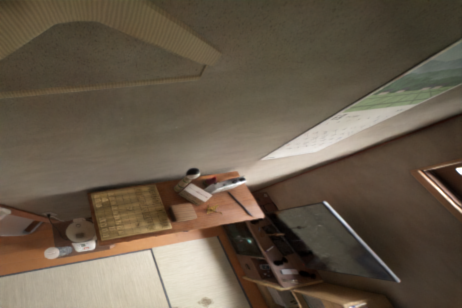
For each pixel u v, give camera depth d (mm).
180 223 714
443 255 775
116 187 814
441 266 788
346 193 1038
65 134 379
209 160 679
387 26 262
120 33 212
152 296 1573
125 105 327
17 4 143
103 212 691
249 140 565
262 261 1484
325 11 227
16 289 1562
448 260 766
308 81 348
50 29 196
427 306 859
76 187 720
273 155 736
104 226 665
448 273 775
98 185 743
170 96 324
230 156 676
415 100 490
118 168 605
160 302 1557
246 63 283
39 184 623
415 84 415
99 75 260
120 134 413
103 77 264
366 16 242
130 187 769
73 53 225
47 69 239
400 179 832
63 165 515
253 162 799
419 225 815
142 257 1696
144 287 1598
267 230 1362
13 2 142
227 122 441
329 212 956
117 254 1700
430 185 752
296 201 1337
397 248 902
